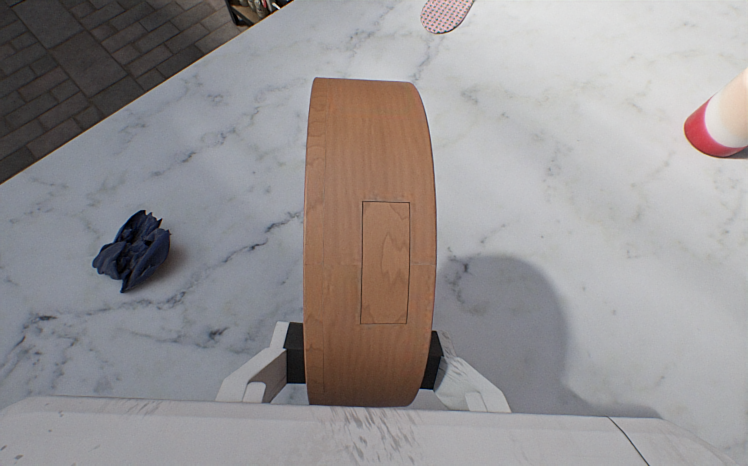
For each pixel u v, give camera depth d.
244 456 0.087
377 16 0.541
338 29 0.531
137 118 0.473
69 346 0.367
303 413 0.099
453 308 0.380
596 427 0.105
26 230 0.415
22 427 0.088
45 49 1.704
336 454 0.090
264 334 0.371
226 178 0.439
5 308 0.382
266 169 0.444
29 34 1.737
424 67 0.504
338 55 0.512
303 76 0.498
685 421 0.341
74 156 0.451
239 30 1.746
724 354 0.363
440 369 0.138
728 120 0.407
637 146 0.454
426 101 0.482
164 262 0.400
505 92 0.487
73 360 0.362
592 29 0.530
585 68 0.502
